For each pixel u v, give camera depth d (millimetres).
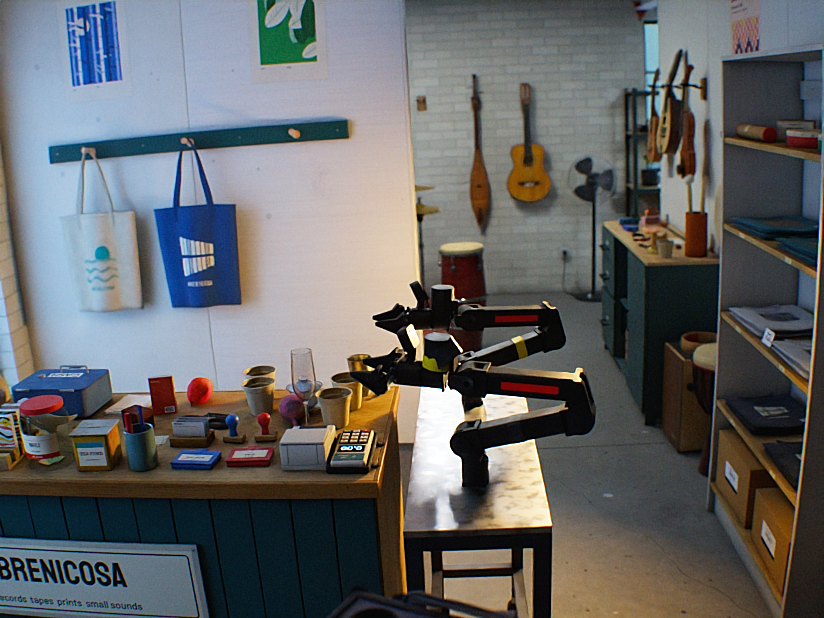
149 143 3115
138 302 3250
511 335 5993
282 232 3195
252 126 3095
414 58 6770
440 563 2663
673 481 3608
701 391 3521
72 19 3018
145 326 3329
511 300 6996
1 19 3030
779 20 3032
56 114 3121
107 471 1881
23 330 3331
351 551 1857
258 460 1879
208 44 3022
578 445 4067
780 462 2518
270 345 3317
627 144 6814
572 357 5420
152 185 3175
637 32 6599
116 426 1935
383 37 2983
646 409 4230
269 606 1909
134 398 2349
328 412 2067
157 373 3379
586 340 5768
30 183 3200
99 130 3129
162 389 2216
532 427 1744
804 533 2324
